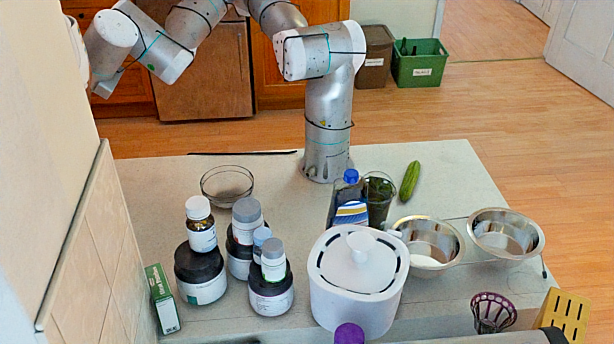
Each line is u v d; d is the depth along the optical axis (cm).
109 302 74.0
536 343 83.7
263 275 101.8
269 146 317.7
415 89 374.8
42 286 54.1
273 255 97.3
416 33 385.2
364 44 124.2
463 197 139.3
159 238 127.0
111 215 77.4
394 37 354.9
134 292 87.9
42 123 56.6
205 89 321.8
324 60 121.7
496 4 511.7
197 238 104.5
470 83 382.0
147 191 141.2
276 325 107.1
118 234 80.5
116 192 80.8
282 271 100.7
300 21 128.1
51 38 60.7
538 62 409.6
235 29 300.0
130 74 318.7
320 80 130.4
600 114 347.5
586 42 367.8
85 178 69.3
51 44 60.6
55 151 59.8
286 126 335.6
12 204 48.7
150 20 123.1
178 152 312.7
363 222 116.1
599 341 209.1
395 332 111.0
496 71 397.3
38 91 56.1
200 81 318.1
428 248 120.3
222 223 131.3
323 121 133.6
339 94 129.2
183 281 106.6
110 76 121.9
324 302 100.0
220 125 336.5
